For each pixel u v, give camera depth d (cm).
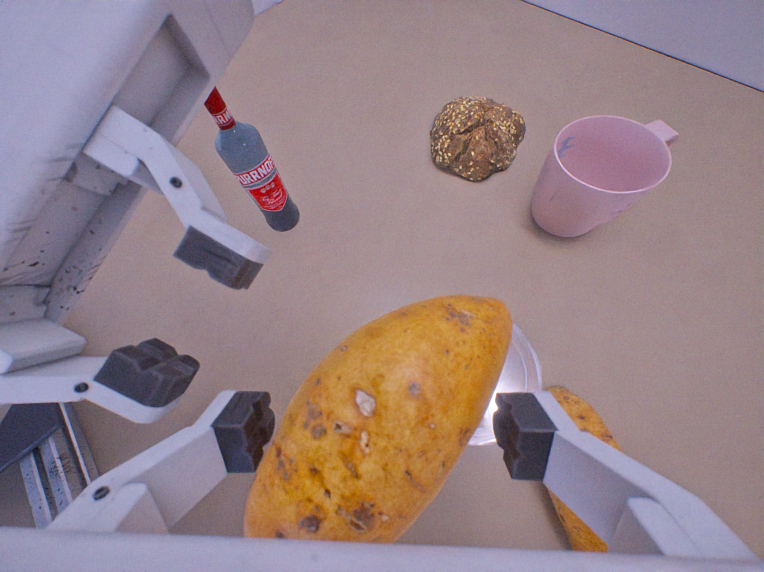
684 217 29.6
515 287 28.7
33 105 6.2
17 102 6.2
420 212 33.3
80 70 6.4
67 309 9.2
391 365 7.4
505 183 33.5
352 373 7.6
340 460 7.0
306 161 38.2
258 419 8.9
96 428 27.8
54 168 6.7
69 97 6.4
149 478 6.6
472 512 22.3
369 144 38.2
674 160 32.3
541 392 8.5
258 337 29.5
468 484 23.0
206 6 7.8
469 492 22.8
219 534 23.5
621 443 23.0
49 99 6.3
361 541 7.0
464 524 22.1
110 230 9.2
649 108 35.5
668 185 31.2
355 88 42.8
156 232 36.3
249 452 8.2
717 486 21.4
